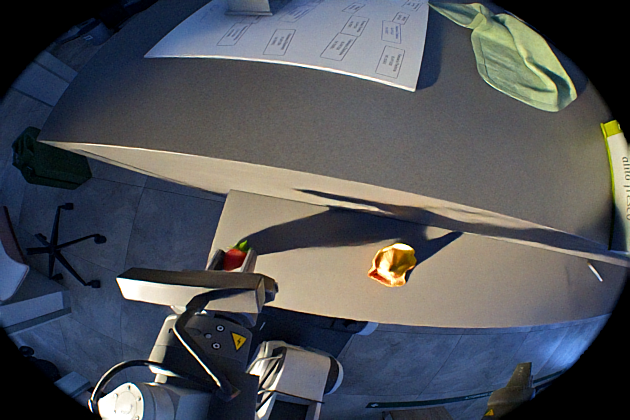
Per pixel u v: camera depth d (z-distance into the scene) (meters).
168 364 0.139
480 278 0.327
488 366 0.974
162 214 1.073
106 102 0.138
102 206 1.084
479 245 0.331
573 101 0.132
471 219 0.183
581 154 0.128
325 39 0.135
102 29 1.024
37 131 0.733
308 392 0.366
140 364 0.131
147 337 1.032
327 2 0.139
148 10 0.149
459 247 0.332
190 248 1.060
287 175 0.149
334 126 0.133
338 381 0.415
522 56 0.126
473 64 0.135
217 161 0.140
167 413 0.092
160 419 0.083
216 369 0.107
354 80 0.135
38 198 1.102
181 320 0.131
